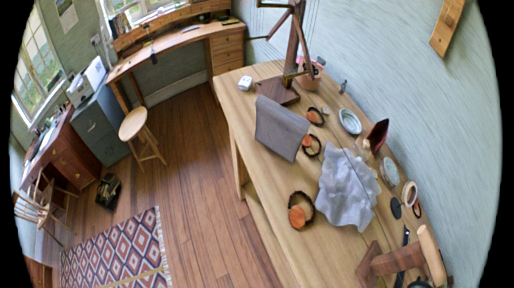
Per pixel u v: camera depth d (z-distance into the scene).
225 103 0.436
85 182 0.862
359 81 0.479
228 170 1.284
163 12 1.081
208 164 1.299
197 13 1.212
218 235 0.994
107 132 0.931
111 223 0.849
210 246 0.945
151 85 1.522
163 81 1.602
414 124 0.289
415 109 0.275
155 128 1.482
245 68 0.553
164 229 0.953
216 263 0.887
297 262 0.229
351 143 0.388
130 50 0.936
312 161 0.346
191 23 1.301
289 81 0.445
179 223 1.000
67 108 0.586
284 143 0.312
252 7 1.049
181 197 1.113
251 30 1.200
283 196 0.297
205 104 1.719
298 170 0.331
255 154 0.347
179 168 1.251
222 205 1.118
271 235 0.807
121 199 0.994
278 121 0.286
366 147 0.360
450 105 0.140
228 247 0.956
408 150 0.328
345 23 0.442
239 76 0.519
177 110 1.649
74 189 0.854
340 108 0.472
